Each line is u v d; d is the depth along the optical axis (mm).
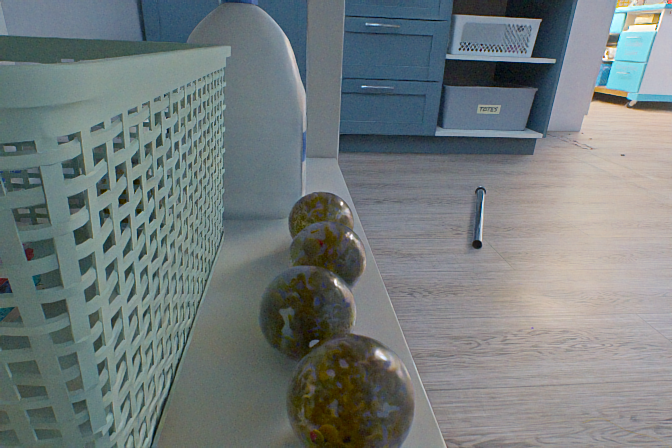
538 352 749
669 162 2117
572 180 1751
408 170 1785
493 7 2366
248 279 398
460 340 771
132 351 182
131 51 397
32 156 110
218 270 411
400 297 892
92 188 132
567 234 1235
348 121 1895
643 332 816
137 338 188
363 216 1296
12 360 133
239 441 239
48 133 111
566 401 647
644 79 3942
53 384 138
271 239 479
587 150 2293
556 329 813
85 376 145
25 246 329
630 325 835
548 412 626
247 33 463
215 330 328
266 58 463
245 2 479
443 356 729
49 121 110
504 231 1236
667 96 4012
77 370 142
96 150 681
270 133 481
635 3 4371
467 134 1993
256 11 480
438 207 1395
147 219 190
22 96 100
